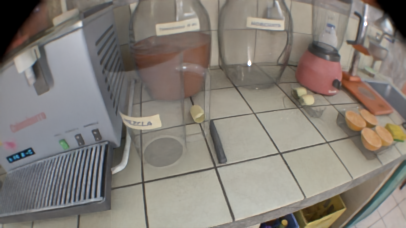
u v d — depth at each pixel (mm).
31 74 211
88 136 397
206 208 369
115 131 420
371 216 1215
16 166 372
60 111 329
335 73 552
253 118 532
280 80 680
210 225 347
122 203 376
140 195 388
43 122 329
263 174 414
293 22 655
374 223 1171
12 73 221
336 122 528
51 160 400
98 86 329
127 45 602
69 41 241
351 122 468
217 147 443
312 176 406
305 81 623
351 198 950
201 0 543
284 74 716
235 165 431
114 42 471
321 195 399
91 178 385
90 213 358
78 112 348
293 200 372
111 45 433
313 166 424
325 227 1123
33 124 321
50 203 308
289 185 394
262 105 571
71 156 387
